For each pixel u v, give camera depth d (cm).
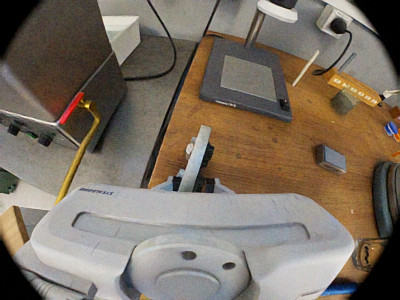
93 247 5.7
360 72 40.3
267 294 5.0
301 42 40.6
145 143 29.6
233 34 45.1
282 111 27.7
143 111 32.9
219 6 37.7
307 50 42.2
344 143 28.9
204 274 5.5
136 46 44.5
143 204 9.6
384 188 21.3
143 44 45.6
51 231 5.9
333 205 22.1
